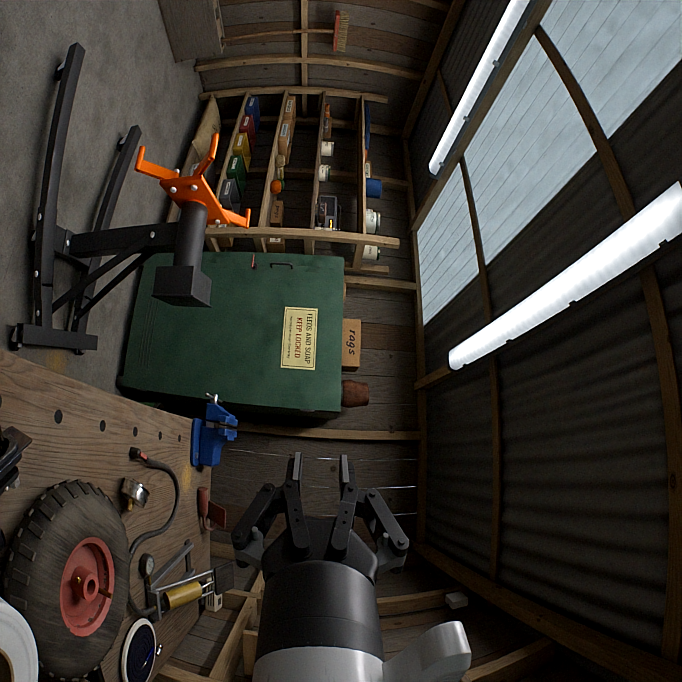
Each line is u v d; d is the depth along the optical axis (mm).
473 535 1225
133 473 494
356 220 2204
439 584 1299
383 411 1884
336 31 1529
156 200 1611
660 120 362
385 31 1638
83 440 342
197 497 853
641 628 333
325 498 1721
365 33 1665
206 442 871
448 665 85
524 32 781
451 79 1610
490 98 1117
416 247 2120
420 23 1543
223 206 1766
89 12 615
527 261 1021
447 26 1440
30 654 111
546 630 581
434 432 1777
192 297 778
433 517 1643
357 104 2125
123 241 800
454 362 1295
